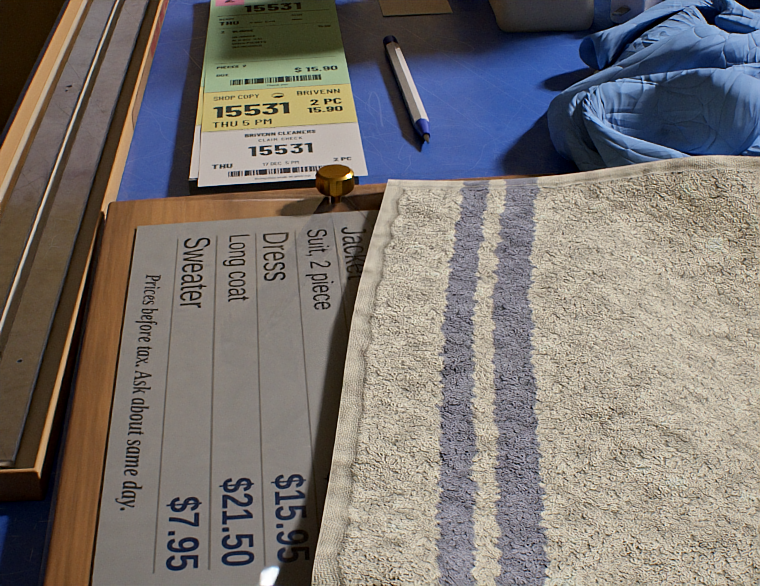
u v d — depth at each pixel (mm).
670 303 482
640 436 406
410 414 419
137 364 458
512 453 401
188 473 406
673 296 488
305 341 468
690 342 461
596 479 389
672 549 361
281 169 606
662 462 395
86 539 381
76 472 408
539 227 523
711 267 505
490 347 451
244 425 426
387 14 811
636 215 526
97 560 372
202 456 413
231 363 457
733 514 374
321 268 512
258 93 684
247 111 665
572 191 543
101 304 494
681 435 406
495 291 482
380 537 359
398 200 545
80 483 403
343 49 736
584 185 544
